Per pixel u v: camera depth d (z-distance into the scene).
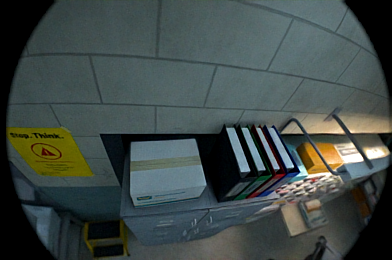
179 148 0.775
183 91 0.634
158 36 0.465
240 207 0.859
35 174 0.915
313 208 1.730
